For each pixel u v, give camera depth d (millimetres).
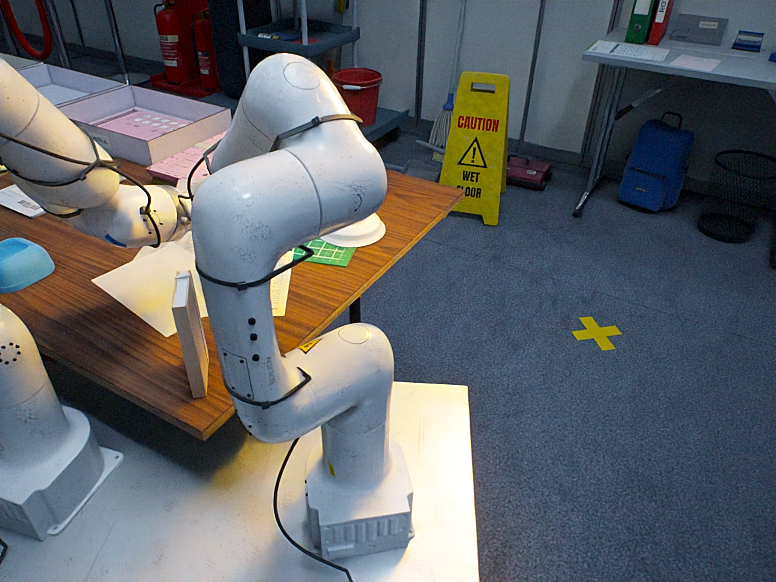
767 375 1918
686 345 2030
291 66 504
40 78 1695
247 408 531
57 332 835
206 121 1377
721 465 1622
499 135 2540
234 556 707
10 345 625
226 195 438
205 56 3882
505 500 1516
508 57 3140
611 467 1608
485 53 3191
